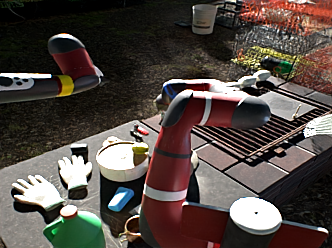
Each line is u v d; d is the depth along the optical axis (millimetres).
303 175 1666
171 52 3765
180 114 714
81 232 948
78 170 1386
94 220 999
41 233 1153
